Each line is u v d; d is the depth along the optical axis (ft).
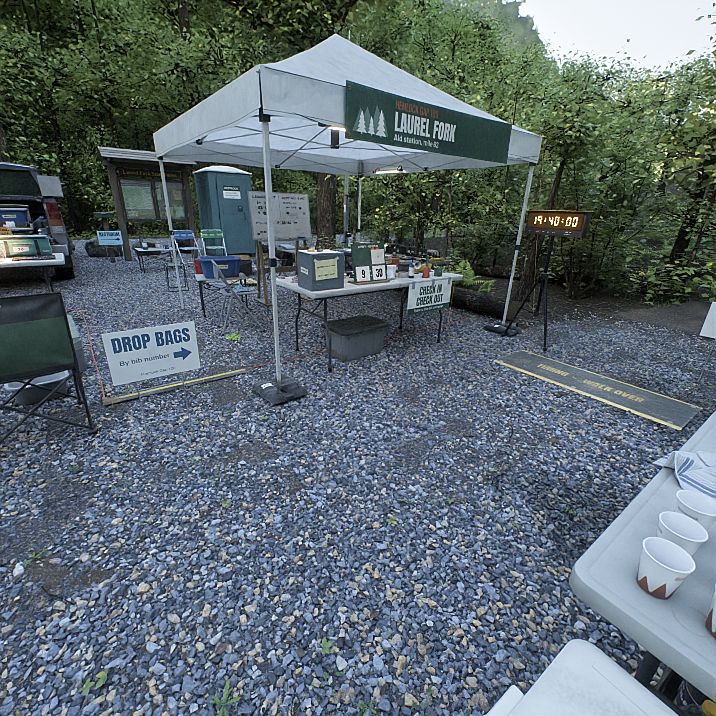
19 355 6.367
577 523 5.856
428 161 16.499
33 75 61.987
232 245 32.835
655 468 7.205
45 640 4.094
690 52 73.682
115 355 6.566
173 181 29.750
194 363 7.448
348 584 4.812
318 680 3.811
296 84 7.375
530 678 3.873
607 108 17.443
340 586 4.754
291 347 12.728
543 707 1.888
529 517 5.941
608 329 15.899
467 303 17.880
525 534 5.612
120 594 4.577
